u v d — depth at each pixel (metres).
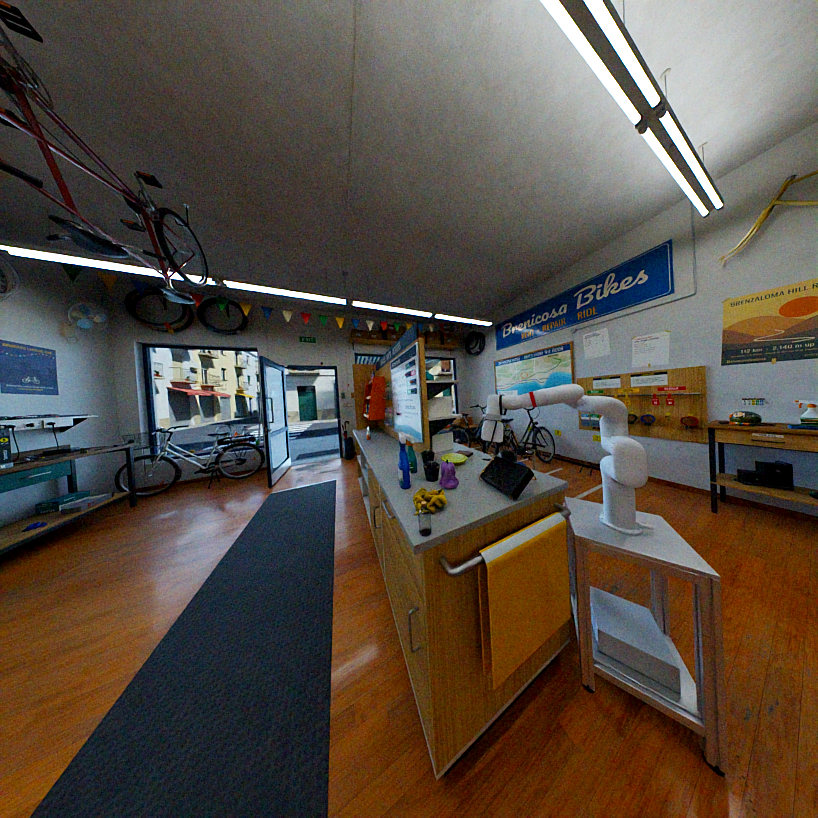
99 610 1.177
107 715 0.762
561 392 0.809
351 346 4.252
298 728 0.707
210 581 1.329
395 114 1.313
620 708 0.713
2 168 0.680
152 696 0.806
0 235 1.917
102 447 2.307
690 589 1.110
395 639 0.955
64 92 1.150
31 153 1.407
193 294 2.563
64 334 2.309
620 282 2.506
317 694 0.786
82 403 2.449
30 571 1.508
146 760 0.659
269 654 0.921
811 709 0.689
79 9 0.918
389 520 0.943
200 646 0.967
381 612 1.080
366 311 4.192
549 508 0.800
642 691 0.672
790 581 1.124
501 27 1.022
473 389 5.363
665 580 0.813
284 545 1.632
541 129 1.429
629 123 1.423
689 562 0.613
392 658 0.885
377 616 1.061
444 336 4.888
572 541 0.997
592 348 2.831
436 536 0.558
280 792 0.592
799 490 1.530
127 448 2.444
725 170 1.777
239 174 1.603
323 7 0.945
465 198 1.900
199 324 3.218
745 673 0.782
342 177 1.665
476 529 0.633
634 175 1.776
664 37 1.078
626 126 1.438
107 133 1.328
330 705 0.758
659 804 0.547
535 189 1.852
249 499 2.485
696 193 1.554
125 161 1.480
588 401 0.808
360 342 4.268
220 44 1.026
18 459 1.862
